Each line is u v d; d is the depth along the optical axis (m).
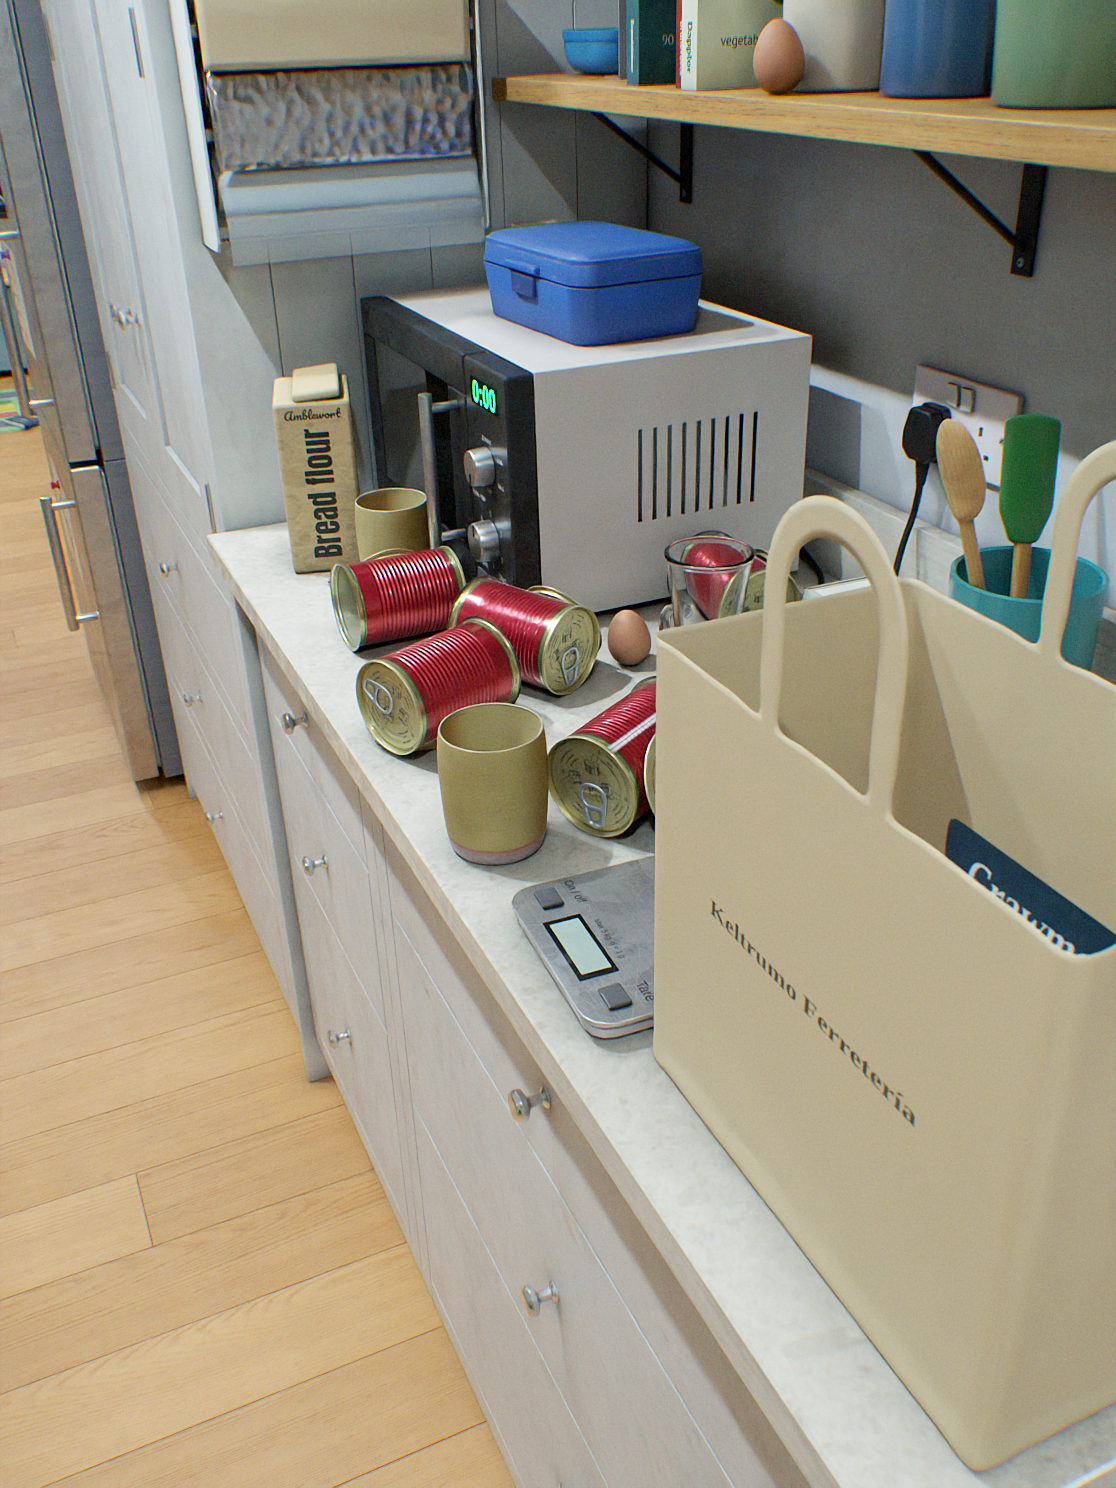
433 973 1.267
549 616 1.225
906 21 1.025
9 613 3.844
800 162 1.430
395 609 1.328
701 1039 0.754
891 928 0.551
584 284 1.315
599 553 1.377
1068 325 1.142
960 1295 0.565
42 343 2.454
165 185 1.523
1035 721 0.684
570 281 1.320
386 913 1.402
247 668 1.782
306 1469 1.564
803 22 1.123
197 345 1.580
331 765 1.495
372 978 1.554
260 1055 2.188
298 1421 1.618
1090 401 1.138
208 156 1.425
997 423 1.233
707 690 0.653
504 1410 1.416
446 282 1.674
